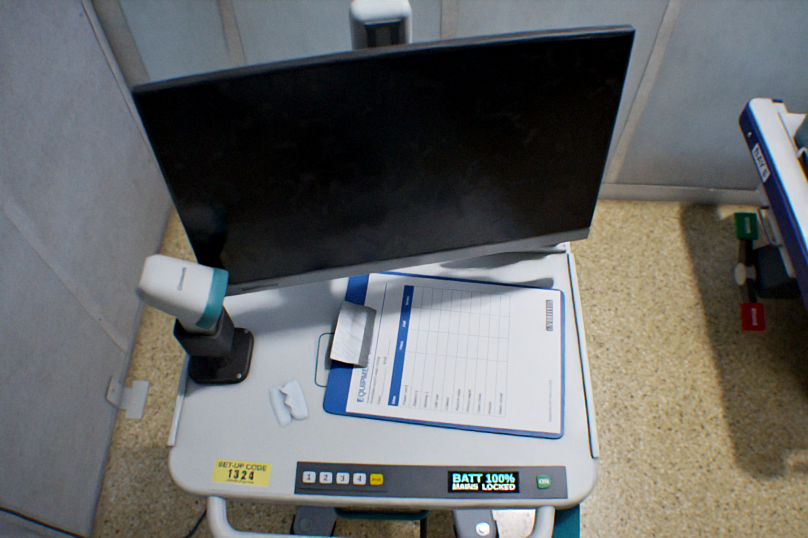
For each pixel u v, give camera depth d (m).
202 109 0.586
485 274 0.917
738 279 1.788
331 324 0.874
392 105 0.625
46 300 1.383
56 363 1.427
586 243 2.062
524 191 0.750
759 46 1.565
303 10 1.548
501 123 0.667
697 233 2.083
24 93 1.255
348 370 0.833
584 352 0.840
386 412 0.799
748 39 1.550
